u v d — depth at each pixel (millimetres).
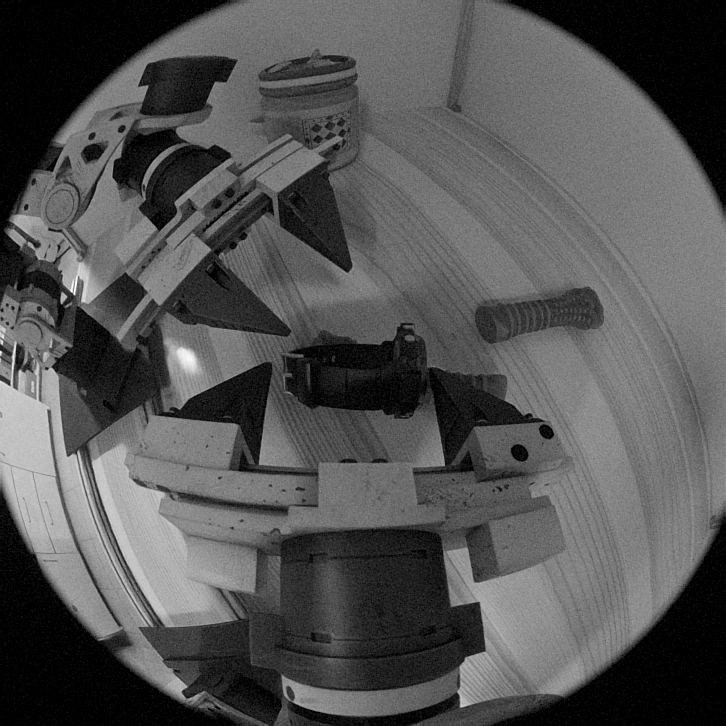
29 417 778
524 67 298
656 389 313
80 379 242
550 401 308
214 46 203
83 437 249
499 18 196
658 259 324
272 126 334
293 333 330
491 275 363
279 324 165
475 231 390
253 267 361
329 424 297
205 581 76
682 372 325
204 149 146
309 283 352
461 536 93
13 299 98
